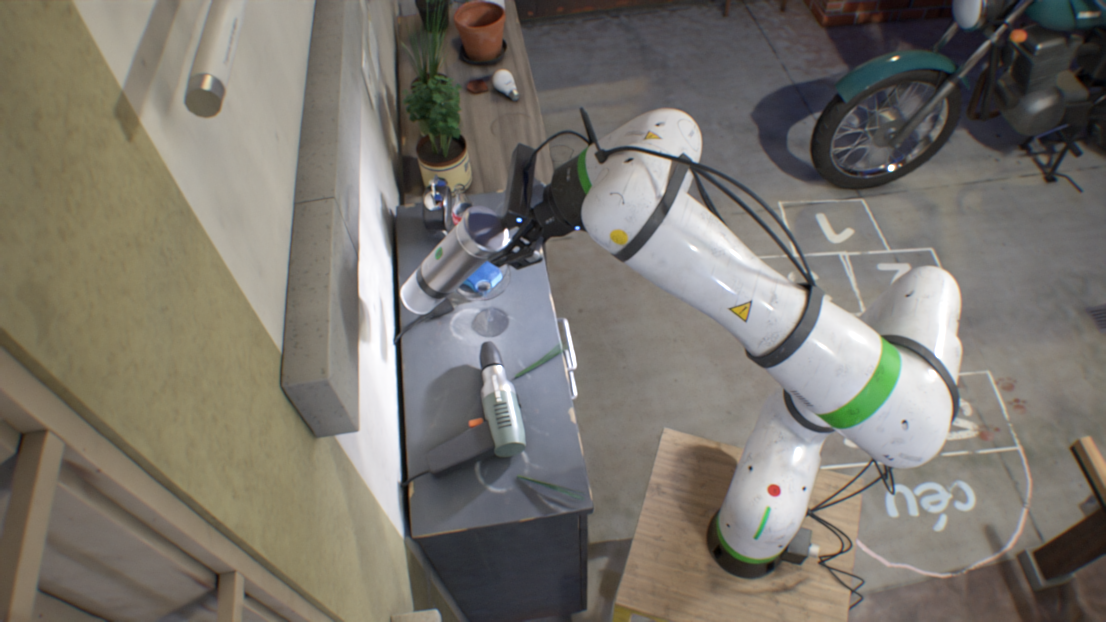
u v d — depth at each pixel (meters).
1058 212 2.788
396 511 1.199
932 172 2.943
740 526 1.195
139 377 0.436
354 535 0.901
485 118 2.023
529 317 1.468
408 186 1.878
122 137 0.453
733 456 1.484
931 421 0.817
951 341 0.875
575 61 3.479
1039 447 2.206
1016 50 2.468
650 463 2.256
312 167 0.891
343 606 0.797
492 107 2.050
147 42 0.504
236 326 0.617
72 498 0.393
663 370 2.449
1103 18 2.171
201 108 0.461
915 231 2.757
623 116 3.220
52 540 0.437
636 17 3.684
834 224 2.794
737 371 2.432
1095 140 2.673
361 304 1.183
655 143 0.814
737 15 3.664
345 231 0.892
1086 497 2.097
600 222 0.769
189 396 0.504
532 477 1.268
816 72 3.361
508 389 1.309
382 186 1.608
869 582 2.002
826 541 1.369
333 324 0.761
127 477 0.416
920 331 0.875
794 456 1.209
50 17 0.376
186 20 0.584
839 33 3.546
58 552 0.455
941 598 1.960
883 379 0.803
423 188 1.871
